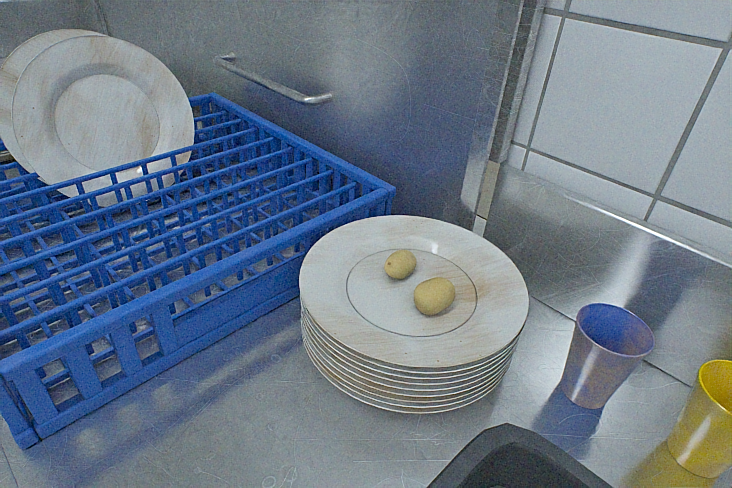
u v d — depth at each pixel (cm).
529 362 55.1
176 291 47.6
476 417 48.8
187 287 48.3
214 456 44.0
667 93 45.8
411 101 63.2
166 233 57.6
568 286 59.6
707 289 48.1
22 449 43.6
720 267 46.5
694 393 42.7
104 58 69.2
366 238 58.8
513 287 52.2
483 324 47.7
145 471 42.6
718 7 40.7
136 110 74.6
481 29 52.2
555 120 54.8
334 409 48.7
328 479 42.8
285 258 66.7
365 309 50.1
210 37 93.7
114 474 42.2
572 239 56.8
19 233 60.1
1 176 74.3
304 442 45.6
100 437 44.9
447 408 47.0
